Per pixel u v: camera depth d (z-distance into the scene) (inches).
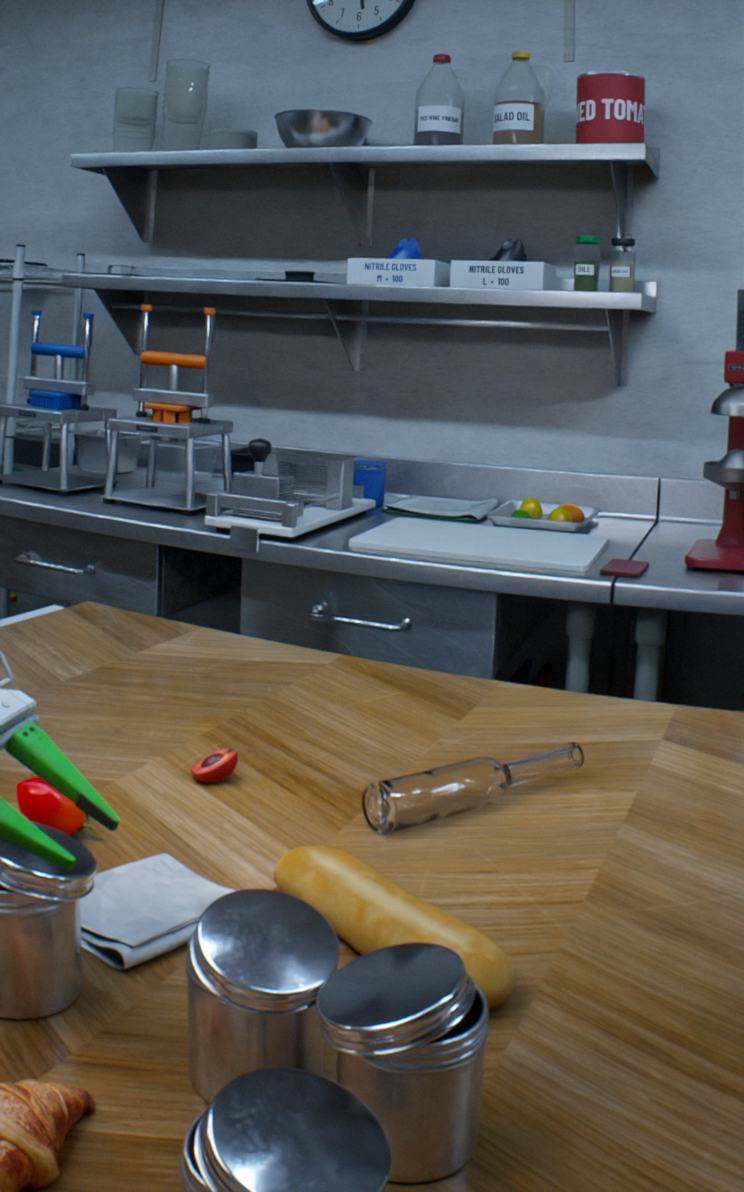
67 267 118.70
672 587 66.91
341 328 100.93
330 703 49.22
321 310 107.39
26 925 22.49
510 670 97.03
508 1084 21.31
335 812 36.96
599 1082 21.34
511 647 76.67
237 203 111.94
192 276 102.47
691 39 97.60
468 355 101.75
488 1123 19.82
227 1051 19.85
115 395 114.75
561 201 100.26
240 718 46.27
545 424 98.54
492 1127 19.68
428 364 103.00
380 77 107.88
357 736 45.03
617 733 46.32
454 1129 18.10
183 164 102.05
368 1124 15.30
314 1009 20.78
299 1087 15.76
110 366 115.34
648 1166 18.19
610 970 26.53
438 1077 18.02
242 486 79.19
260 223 110.76
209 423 89.63
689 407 94.26
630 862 33.42
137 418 89.57
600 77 91.45
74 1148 17.76
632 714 48.94
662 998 24.99
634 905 30.37
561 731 46.55
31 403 93.71
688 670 91.53
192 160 101.56
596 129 91.16
